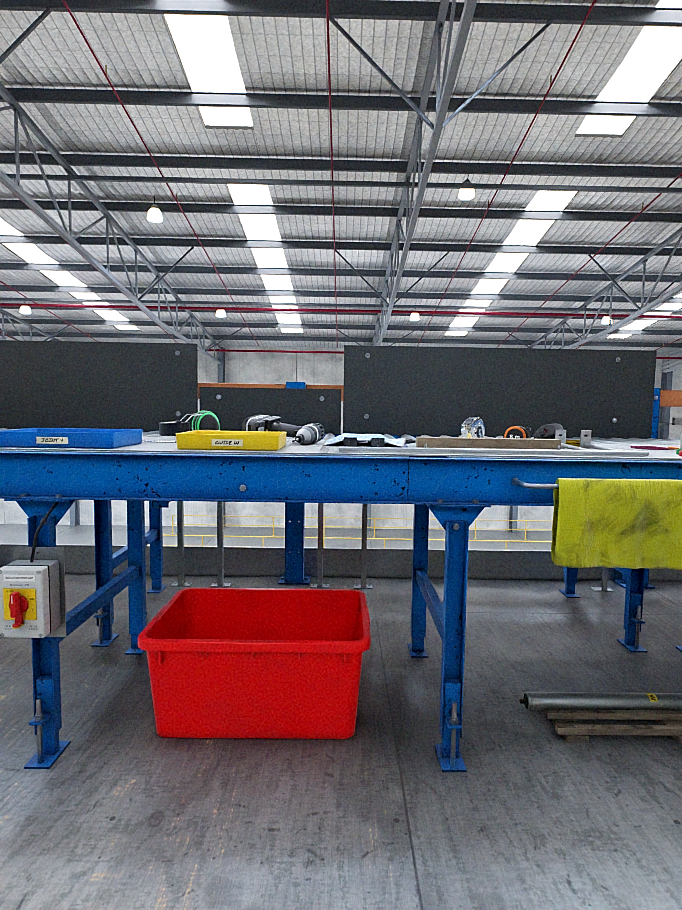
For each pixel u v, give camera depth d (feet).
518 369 8.062
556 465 4.188
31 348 7.953
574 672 5.774
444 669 4.227
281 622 5.580
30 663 5.783
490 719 4.875
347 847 3.434
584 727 4.578
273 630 5.580
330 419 8.100
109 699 5.105
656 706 4.867
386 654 6.125
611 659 6.089
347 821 3.649
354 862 3.322
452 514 4.225
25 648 6.133
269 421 5.229
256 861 3.318
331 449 4.582
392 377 8.048
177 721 4.491
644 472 4.201
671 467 4.200
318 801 3.830
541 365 8.065
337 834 3.537
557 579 8.921
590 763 4.289
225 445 4.330
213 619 5.572
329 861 3.326
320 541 8.262
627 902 3.080
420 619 6.128
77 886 3.127
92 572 8.825
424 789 3.967
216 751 4.364
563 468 4.191
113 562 6.453
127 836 3.494
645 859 3.378
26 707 4.950
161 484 4.167
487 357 8.038
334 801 3.832
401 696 5.239
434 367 8.039
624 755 4.395
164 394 8.035
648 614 7.457
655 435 8.359
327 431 8.116
